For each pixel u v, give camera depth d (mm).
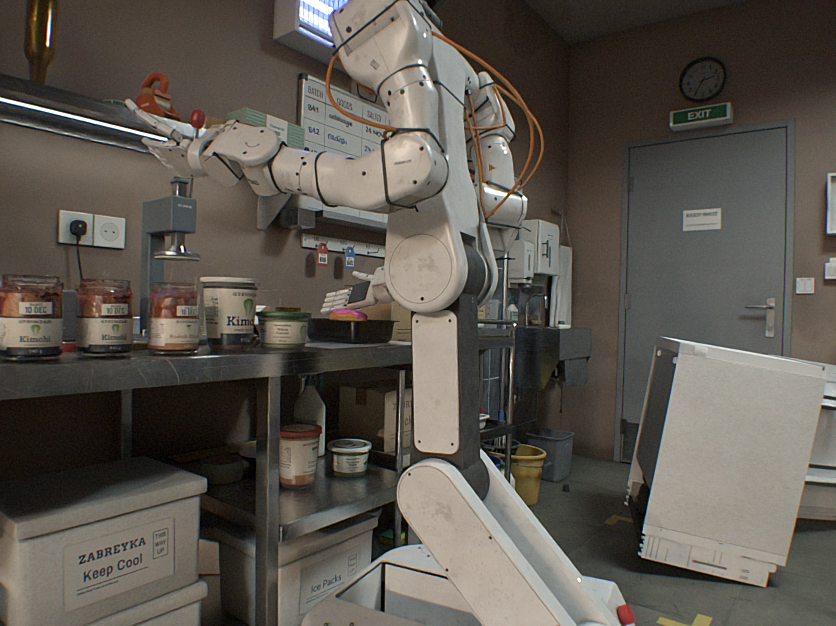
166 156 1092
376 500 1344
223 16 1757
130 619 968
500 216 1224
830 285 2938
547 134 3611
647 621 1719
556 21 3553
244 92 1832
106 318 881
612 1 3284
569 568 1075
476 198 1176
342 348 1245
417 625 1020
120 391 1485
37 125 1356
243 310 1081
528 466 2714
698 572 2060
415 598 1262
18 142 1325
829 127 2933
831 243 2934
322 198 939
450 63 1113
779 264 3092
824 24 2935
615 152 3671
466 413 1071
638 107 3576
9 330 778
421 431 1079
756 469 1940
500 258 2898
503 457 2770
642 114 3561
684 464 2005
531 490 2765
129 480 1055
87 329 875
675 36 3429
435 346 1065
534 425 3557
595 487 3104
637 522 2258
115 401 1536
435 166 878
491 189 1209
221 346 1076
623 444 3634
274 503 1102
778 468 1921
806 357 3007
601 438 3724
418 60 873
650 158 3534
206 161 998
